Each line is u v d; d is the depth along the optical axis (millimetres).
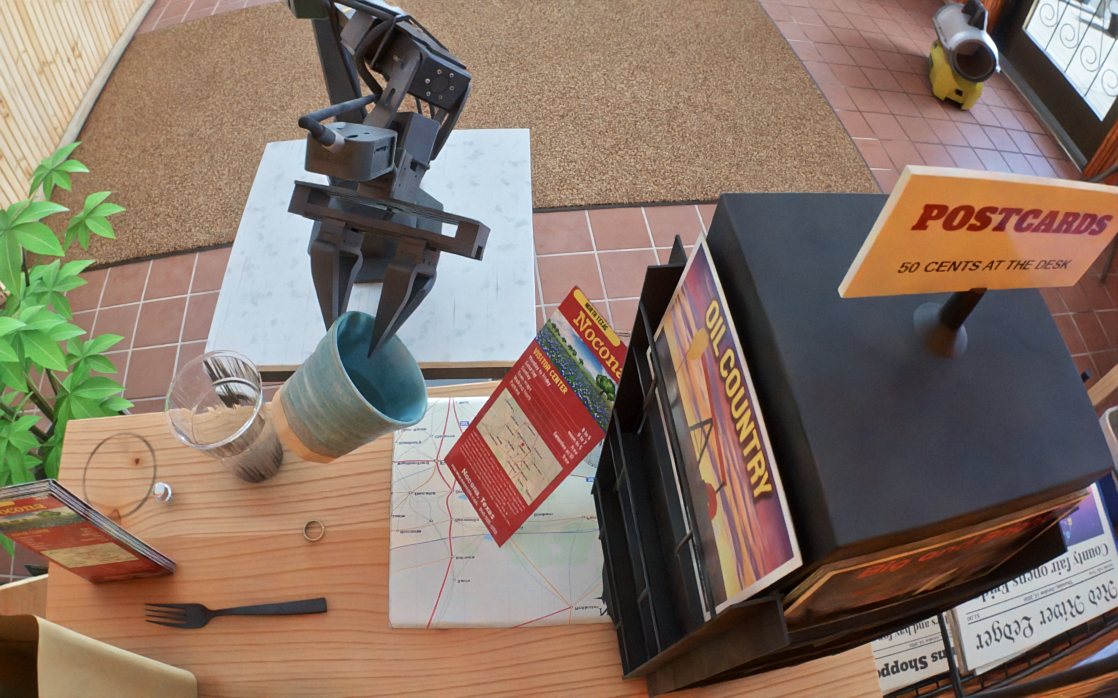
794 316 252
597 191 1910
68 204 1846
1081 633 702
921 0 2925
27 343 700
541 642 563
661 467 350
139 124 2055
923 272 212
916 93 2374
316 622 558
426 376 938
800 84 2286
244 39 2330
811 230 277
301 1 600
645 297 350
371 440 478
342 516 612
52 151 1895
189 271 1719
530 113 2083
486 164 1103
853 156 2087
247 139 1996
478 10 2429
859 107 2262
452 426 665
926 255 204
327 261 471
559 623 572
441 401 679
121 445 629
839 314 254
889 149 2145
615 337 516
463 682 541
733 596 278
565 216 1864
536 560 602
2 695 386
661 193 1920
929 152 2167
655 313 364
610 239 1829
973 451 226
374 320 499
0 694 384
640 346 388
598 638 567
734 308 284
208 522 596
